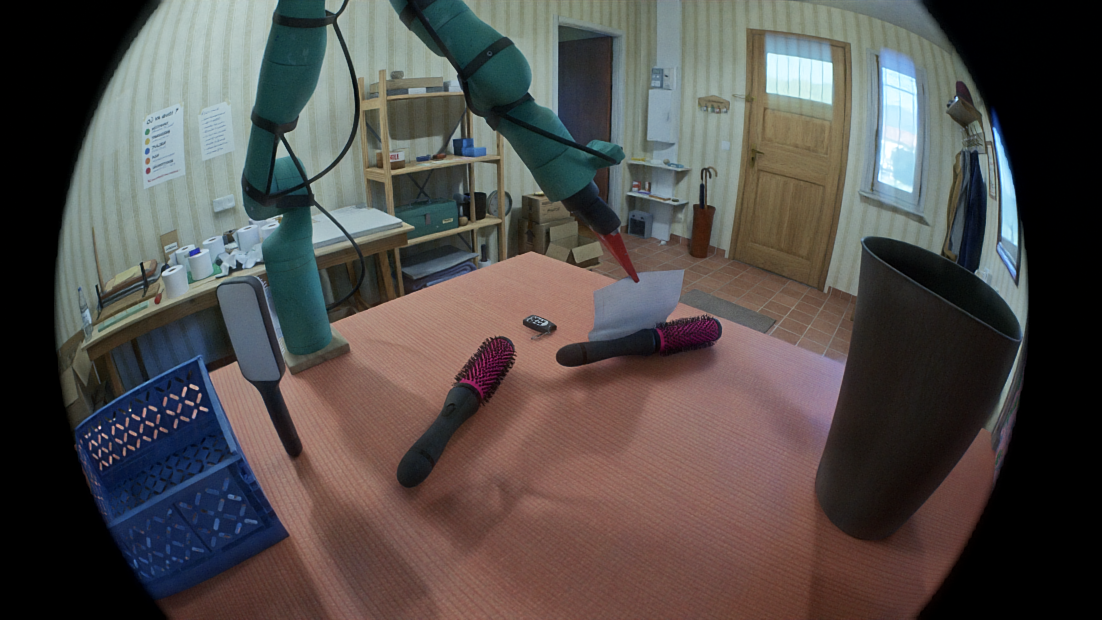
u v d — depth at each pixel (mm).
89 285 1262
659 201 3939
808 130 2844
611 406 599
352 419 560
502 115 477
